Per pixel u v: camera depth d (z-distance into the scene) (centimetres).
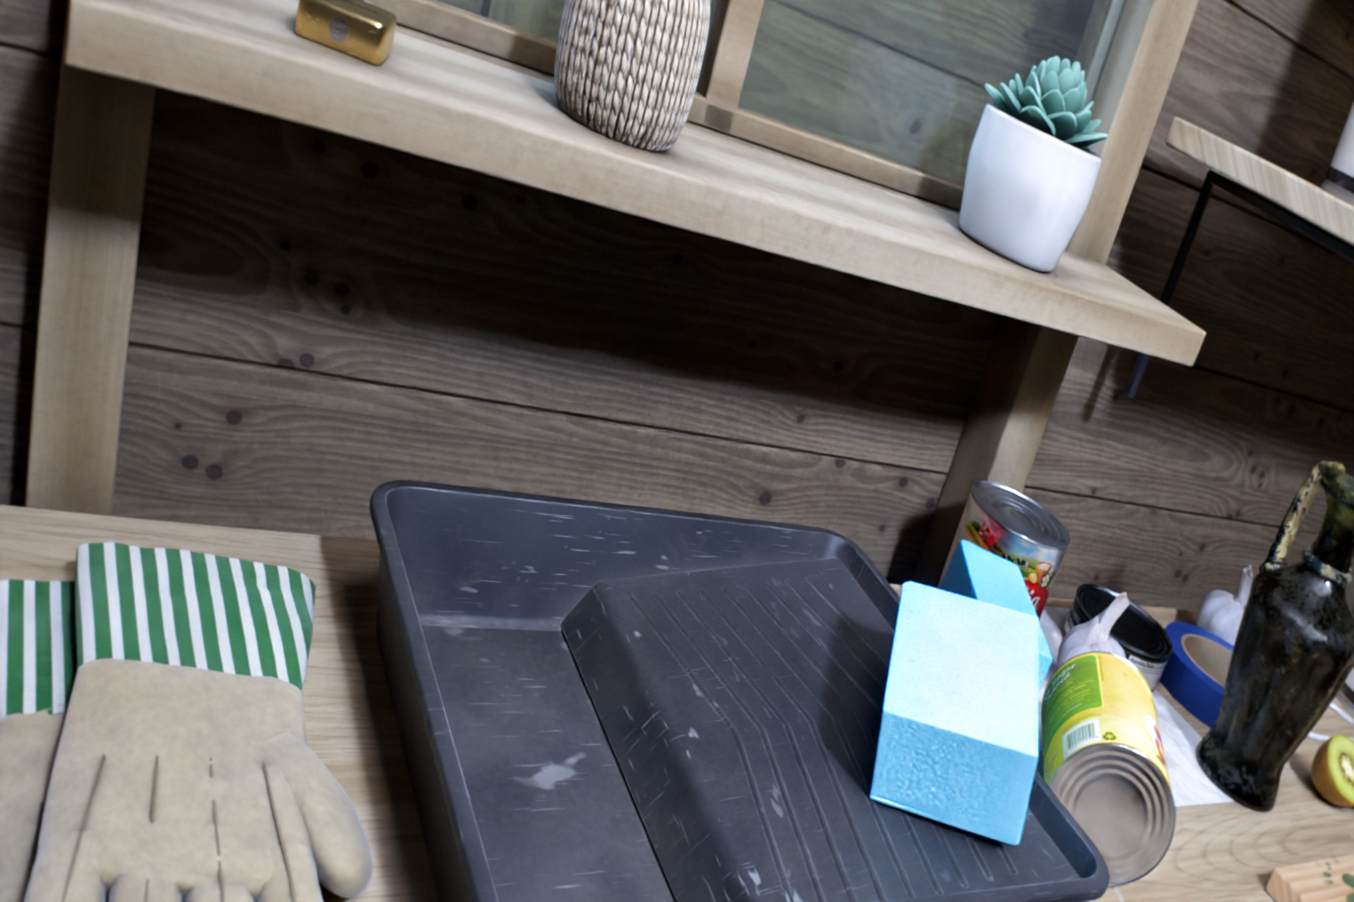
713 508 84.9
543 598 66.1
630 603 66.4
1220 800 81.0
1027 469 92.2
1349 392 117.5
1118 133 82.8
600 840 54.1
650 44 54.4
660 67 54.9
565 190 53.3
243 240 62.7
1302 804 85.4
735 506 85.8
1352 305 112.0
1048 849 57.6
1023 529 82.6
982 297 67.8
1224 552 117.8
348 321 67.1
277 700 50.4
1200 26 88.7
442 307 69.3
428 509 61.1
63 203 53.7
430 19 59.8
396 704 55.3
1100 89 83.5
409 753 52.6
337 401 68.6
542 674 62.9
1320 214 73.6
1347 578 78.0
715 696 61.3
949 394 91.4
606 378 76.4
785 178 65.7
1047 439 98.7
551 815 54.2
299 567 63.1
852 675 65.4
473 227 68.3
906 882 53.4
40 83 55.2
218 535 62.6
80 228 54.5
